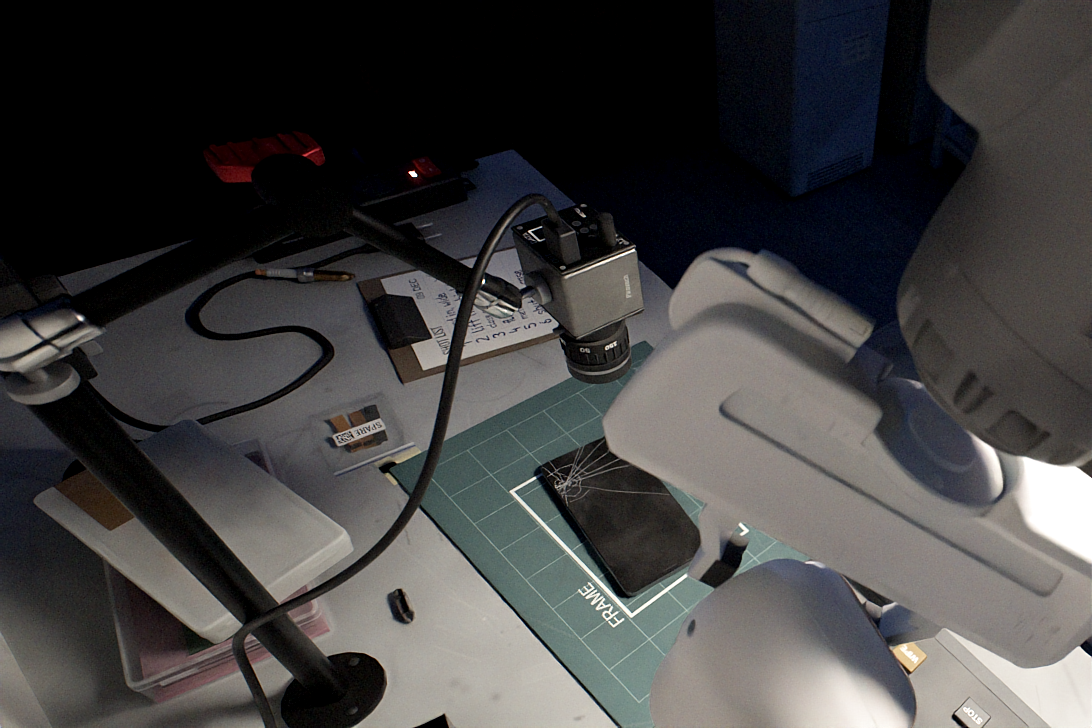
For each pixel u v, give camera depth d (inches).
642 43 82.51
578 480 28.80
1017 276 8.76
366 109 45.41
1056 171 8.12
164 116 57.60
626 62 82.39
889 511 11.67
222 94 59.34
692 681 12.12
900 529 11.84
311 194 14.57
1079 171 7.94
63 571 23.74
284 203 14.37
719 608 11.94
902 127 96.99
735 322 10.19
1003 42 7.27
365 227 16.18
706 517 12.03
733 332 10.18
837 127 88.12
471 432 29.53
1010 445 9.89
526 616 25.64
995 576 12.35
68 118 53.97
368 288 32.79
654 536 27.99
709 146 94.04
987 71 7.58
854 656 12.25
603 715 24.33
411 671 23.99
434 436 16.45
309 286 32.39
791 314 10.64
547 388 31.65
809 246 86.17
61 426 14.01
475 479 28.34
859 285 83.81
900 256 88.38
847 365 11.00
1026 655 13.22
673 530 28.29
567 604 26.17
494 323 32.94
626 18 79.63
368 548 26.09
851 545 11.96
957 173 101.65
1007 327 8.94
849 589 13.34
